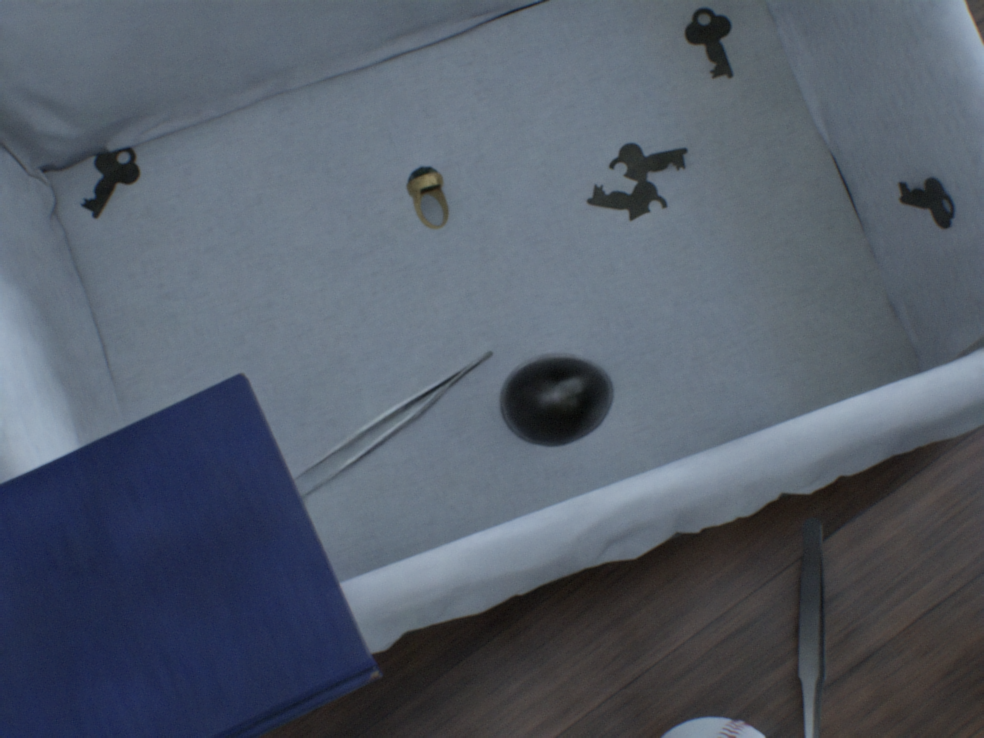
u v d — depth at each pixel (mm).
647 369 844
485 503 830
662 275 854
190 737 634
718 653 836
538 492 831
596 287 854
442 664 838
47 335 769
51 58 775
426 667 837
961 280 760
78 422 766
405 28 867
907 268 817
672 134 872
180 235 864
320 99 880
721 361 844
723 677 834
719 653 836
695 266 855
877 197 829
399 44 879
